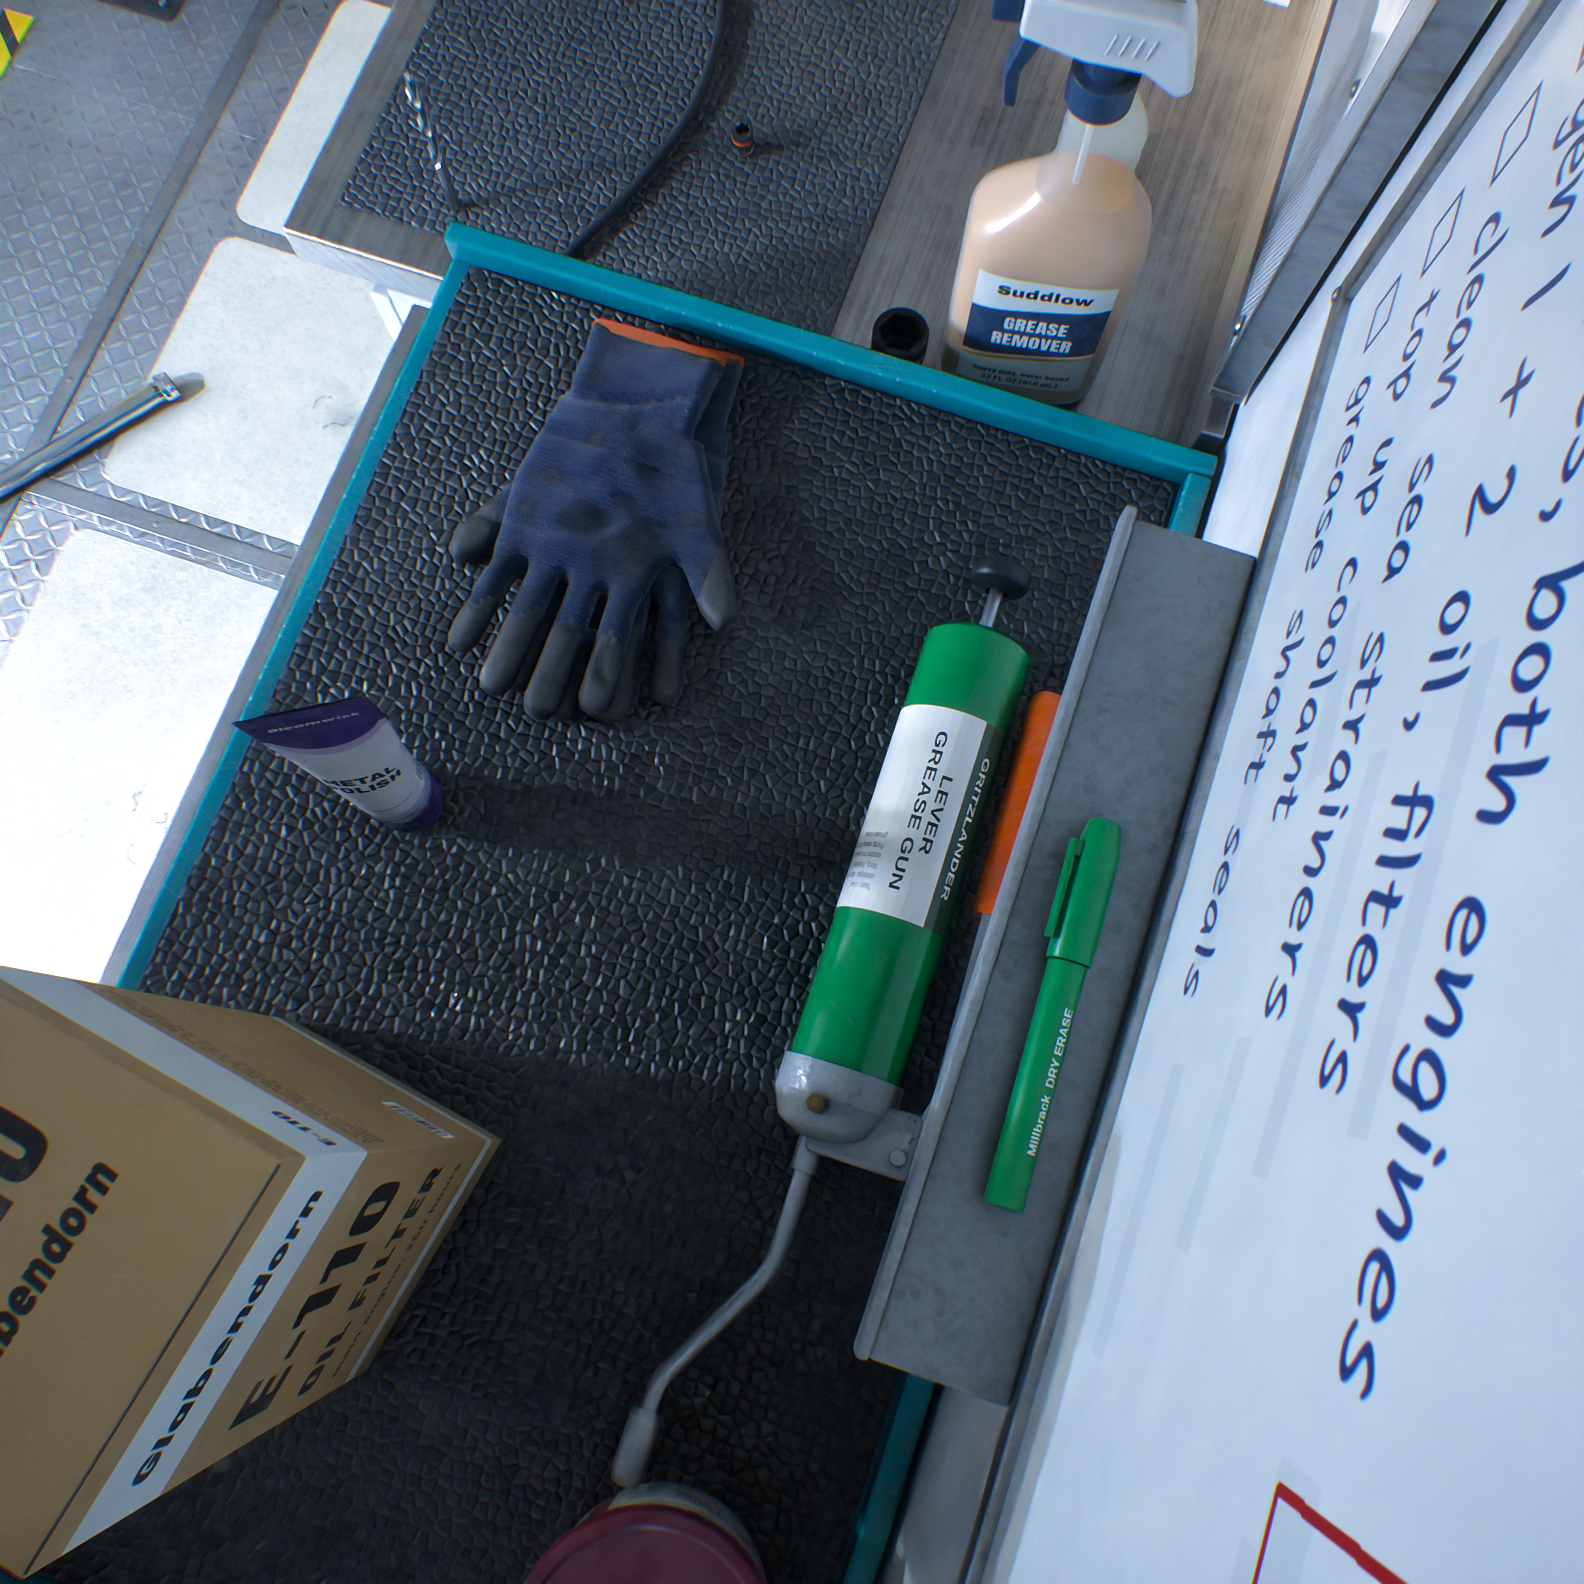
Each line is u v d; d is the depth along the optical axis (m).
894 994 0.634
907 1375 0.636
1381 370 0.434
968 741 0.661
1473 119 0.421
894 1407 0.642
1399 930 0.268
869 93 0.906
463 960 0.691
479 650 0.729
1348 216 0.586
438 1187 0.588
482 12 0.918
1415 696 0.303
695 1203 0.665
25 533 1.799
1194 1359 0.299
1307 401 0.510
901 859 0.647
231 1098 0.421
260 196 1.915
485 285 0.779
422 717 0.720
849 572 0.740
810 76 0.908
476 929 0.695
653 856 0.704
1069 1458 0.367
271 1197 0.386
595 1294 0.655
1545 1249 0.183
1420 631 0.314
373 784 0.624
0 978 0.410
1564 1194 0.183
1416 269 0.434
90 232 1.902
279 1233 0.410
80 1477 0.362
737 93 0.905
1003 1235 0.446
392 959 0.691
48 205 1.912
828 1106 0.618
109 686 1.750
